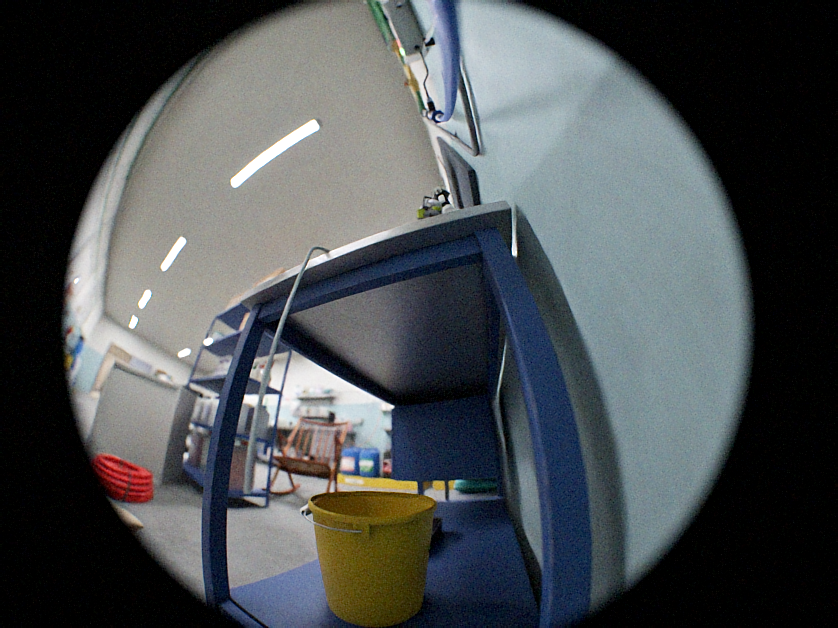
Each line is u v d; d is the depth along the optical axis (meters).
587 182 0.116
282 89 1.012
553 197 0.179
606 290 0.138
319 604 0.190
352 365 0.801
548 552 0.101
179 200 1.604
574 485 0.123
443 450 0.972
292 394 4.773
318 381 4.714
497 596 0.211
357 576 0.205
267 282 0.443
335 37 0.704
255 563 0.386
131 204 1.297
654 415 0.086
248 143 1.362
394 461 1.020
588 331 0.181
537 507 0.405
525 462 0.578
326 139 1.513
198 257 2.434
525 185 0.235
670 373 0.074
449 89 0.132
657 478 0.069
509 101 0.160
